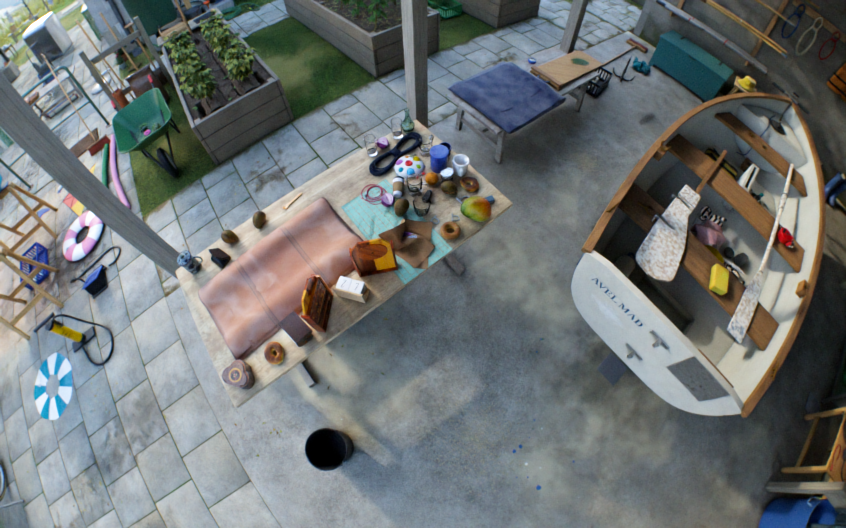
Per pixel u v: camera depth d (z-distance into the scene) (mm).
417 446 1923
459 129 3179
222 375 1340
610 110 3431
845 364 1872
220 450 1832
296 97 3455
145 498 1591
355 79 3587
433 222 1792
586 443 1912
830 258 2561
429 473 1843
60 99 3659
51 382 1880
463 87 2792
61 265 2425
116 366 2029
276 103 2992
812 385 1942
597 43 4168
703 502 1636
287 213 1819
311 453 1712
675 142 2155
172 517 1560
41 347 2012
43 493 1412
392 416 2010
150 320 2234
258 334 1461
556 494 1763
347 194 1881
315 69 3711
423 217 1813
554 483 1798
